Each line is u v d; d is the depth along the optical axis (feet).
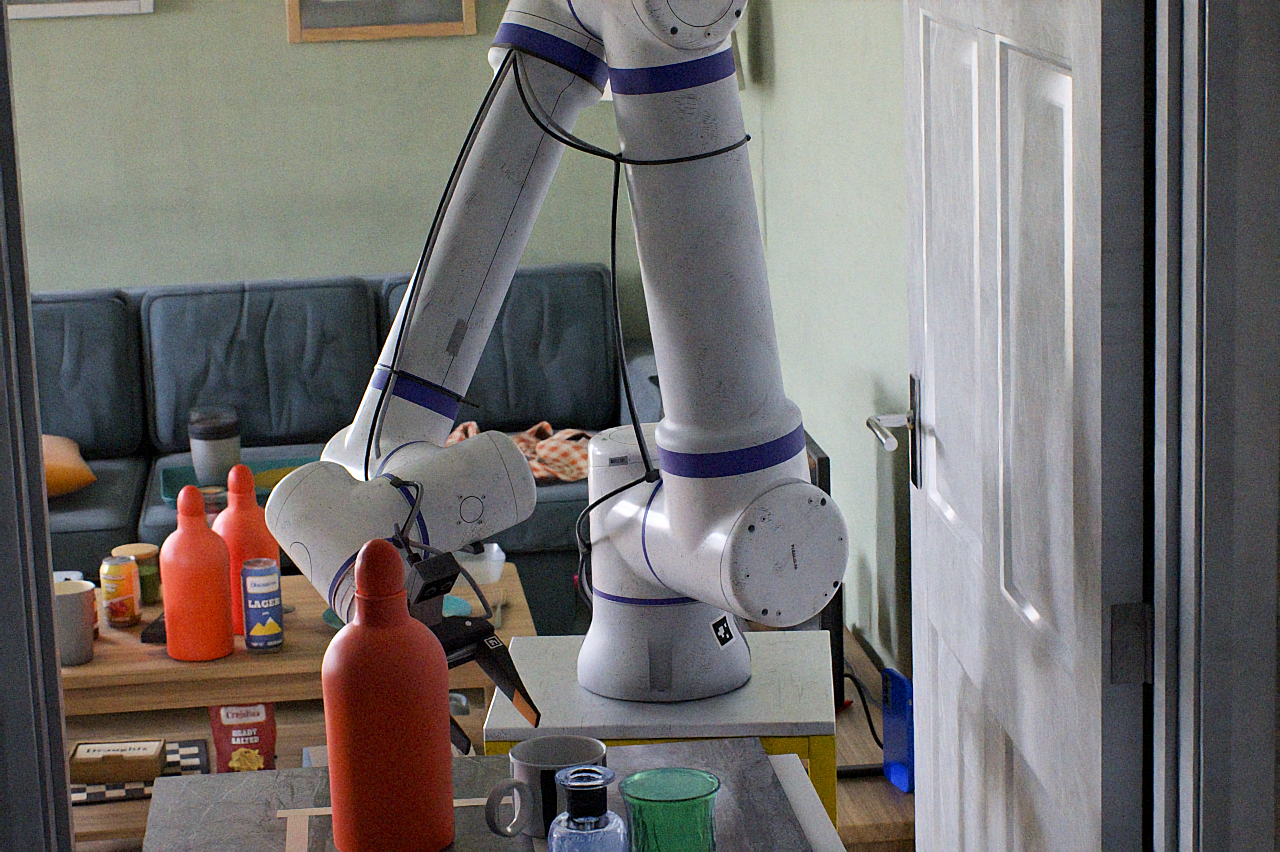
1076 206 8.685
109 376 20.148
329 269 21.235
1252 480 8.110
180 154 20.930
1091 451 8.658
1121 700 8.712
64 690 15.384
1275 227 7.964
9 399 7.697
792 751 10.179
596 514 10.488
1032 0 9.142
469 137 9.682
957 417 10.838
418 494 9.100
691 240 9.600
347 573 9.019
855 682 13.208
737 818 8.647
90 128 20.814
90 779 16.268
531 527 18.787
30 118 20.749
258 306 20.238
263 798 8.979
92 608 15.438
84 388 20.131
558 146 9.837
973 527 10.737
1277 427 8.087
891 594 14.484
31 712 7.858
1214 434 8.089
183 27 20.744
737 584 9.790
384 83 20.999
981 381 10.293
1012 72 9.592
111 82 20.764
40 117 20.756
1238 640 8.206
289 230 21.140
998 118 9.786
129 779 16.275
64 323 20.102
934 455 11.466
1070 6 8.632
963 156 10.457
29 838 7.918
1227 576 8.167
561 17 9.721
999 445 10.040
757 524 9.783
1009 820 10.304
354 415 20.396
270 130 20.972
